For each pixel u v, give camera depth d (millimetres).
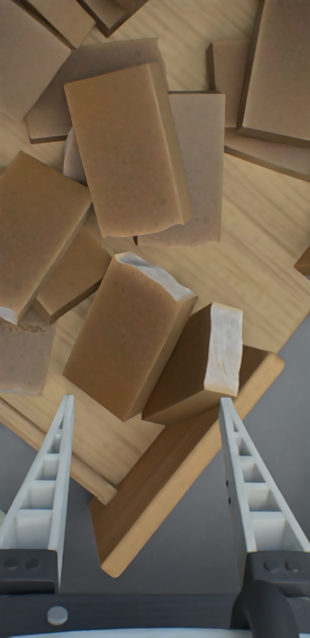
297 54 541
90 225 593
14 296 507
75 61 566
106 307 546
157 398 558
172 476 500
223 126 540
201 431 513
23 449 638
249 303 610
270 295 612
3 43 514
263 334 612
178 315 522
